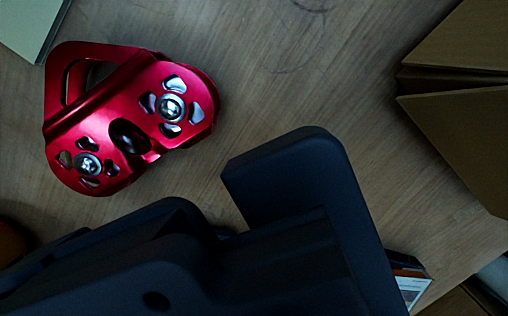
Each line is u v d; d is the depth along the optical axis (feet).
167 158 0.642
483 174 0.533
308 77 0.565
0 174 0.641
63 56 0.422
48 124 0.467
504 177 0.489
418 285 0.768
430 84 0.477
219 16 0.501
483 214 0.783
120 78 0.428
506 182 0.499
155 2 0.485
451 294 4.184
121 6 0.486
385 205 0.747
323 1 0.498
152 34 0.510
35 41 0.490
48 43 0.505
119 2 0.483
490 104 0.360
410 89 0.560
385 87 0.583
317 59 0.548
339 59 0.550
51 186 0.664
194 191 0.692
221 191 0.697
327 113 0.606
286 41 0.528
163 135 0.474
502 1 0.388
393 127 0.631
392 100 0.599
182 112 0.451
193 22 0.504
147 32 0.508
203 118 0.487
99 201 0.693
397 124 0.628
